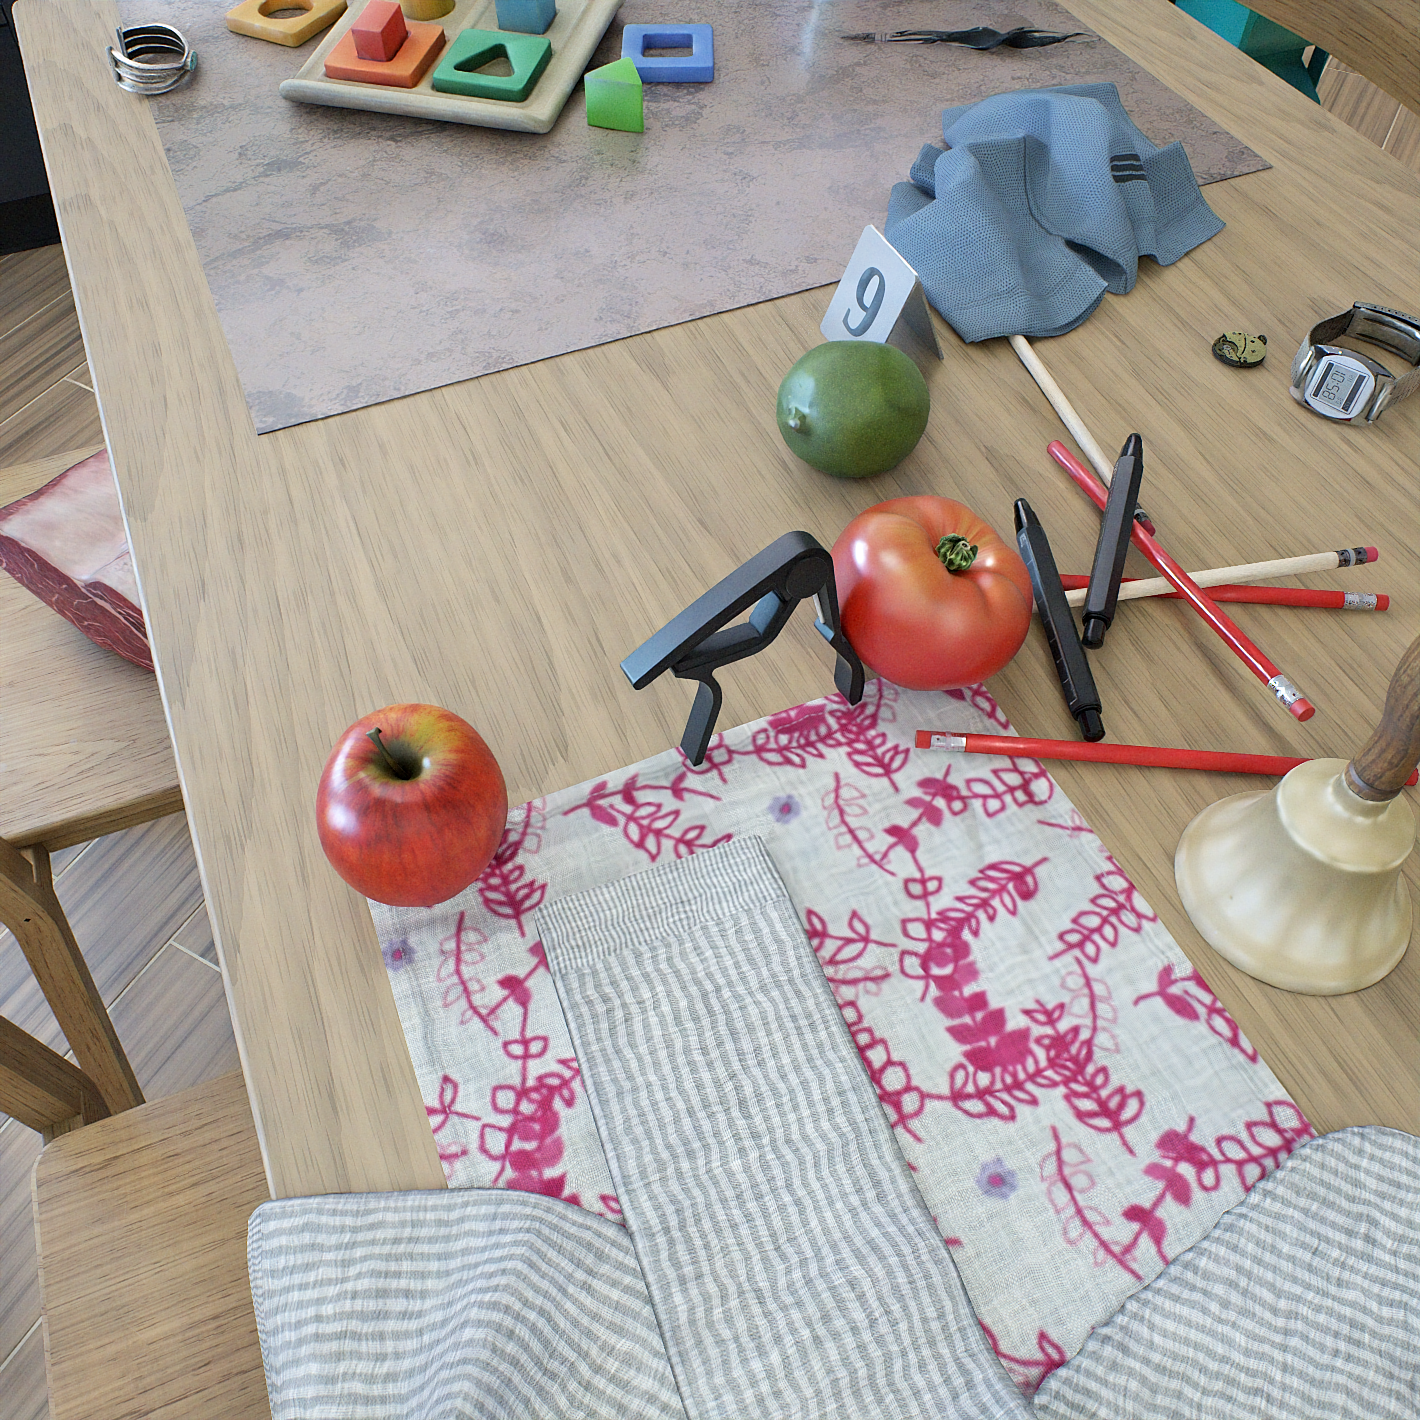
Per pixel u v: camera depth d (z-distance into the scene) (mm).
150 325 662
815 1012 423
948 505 495
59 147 770
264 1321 379
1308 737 501
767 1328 360
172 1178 680
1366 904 419
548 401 625
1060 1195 393
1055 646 510
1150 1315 367
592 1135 403
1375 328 646
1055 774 490
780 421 568
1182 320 667
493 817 431
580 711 508
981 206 662
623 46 826
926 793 483
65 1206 670
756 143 772
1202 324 665
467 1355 340
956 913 452
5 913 793
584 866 464
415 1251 378
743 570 452
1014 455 602
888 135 778
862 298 630
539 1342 352
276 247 704
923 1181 394
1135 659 526
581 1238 377
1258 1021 429
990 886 459
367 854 411
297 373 636
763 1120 402
